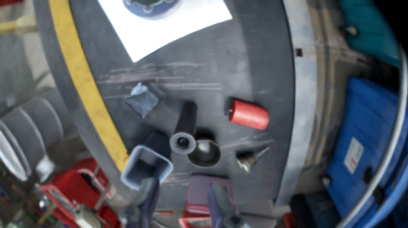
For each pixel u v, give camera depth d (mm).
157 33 339
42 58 1040
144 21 319
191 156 514
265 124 387
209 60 376
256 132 481
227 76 394
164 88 448
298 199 601
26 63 1064
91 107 517
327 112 364
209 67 388
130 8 264
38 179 2741
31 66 1094
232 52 348
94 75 445
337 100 323
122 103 499
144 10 266
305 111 391
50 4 248
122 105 503
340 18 136
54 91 1206
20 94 1351
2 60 983
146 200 85
